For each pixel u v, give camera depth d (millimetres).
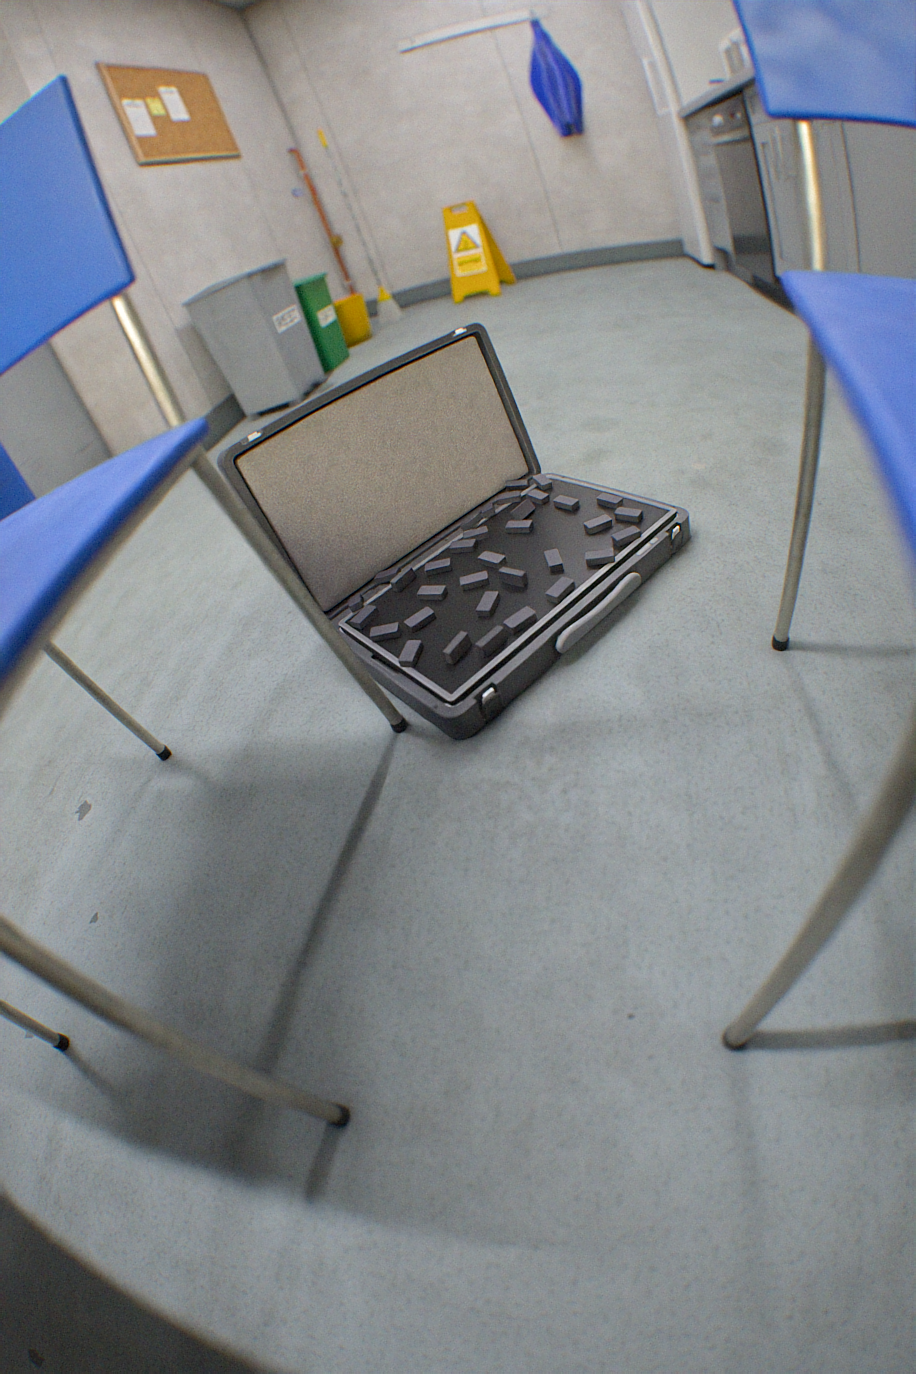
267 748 806
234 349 1964
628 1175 343
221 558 1306
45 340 353
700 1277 260
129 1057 519
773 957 430
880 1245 218
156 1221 374
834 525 780
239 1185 400
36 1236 353
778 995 292
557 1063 429
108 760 905
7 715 1165
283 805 724
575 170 2535
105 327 1693
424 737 735
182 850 718
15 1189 399
